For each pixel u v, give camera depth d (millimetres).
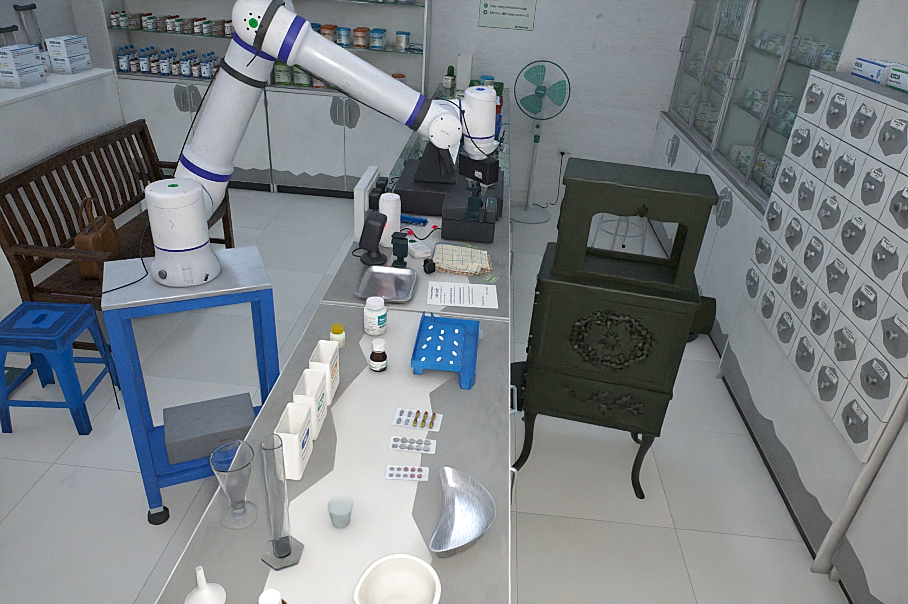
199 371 3017
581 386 2335
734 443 2821
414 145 3581
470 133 1970
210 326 3369
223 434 2206
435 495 1196
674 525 2382
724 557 2266
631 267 2280
